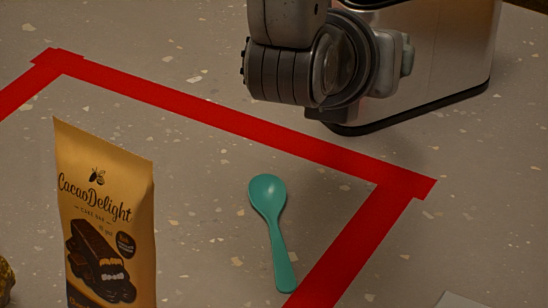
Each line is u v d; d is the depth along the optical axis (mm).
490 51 1006
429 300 804
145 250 672
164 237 845
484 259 843
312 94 659
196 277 812
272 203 881
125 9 1122
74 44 1064
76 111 973
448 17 944
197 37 1084
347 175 919
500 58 1083
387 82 755
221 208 877
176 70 1034
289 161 930
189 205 878
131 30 1089
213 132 958
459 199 901
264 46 654
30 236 838
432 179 920
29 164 909
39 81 1009
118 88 1005
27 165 908
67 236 699
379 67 753
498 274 830
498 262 841
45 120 960
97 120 964
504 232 870
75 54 1049
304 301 797
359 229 864
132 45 1067
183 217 865
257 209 870
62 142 664
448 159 944
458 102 1016
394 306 798
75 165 660
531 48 1102
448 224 875
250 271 820
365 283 816
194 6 1133
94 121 962
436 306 784
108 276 693
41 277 802
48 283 798
